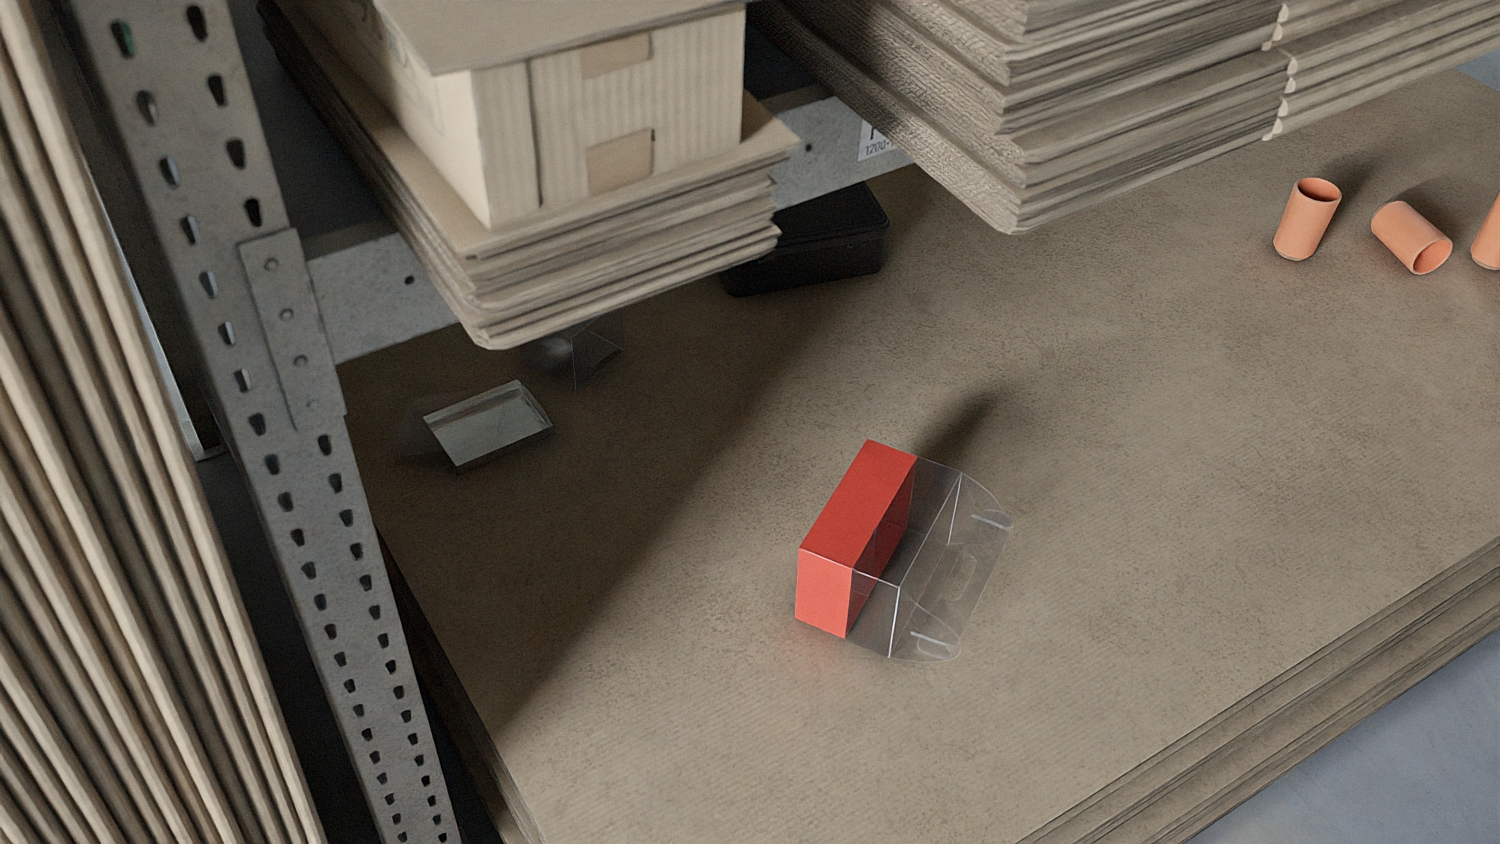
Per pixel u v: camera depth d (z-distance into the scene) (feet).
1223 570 5.858
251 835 3.930
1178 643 5.563
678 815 4.912
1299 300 7.253
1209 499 6.163
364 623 4.231
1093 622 5.625
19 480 2.727
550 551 5.793
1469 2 3.858
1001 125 3.117
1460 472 6.347
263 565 7.092
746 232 3.229
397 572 5.865
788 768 5.071
